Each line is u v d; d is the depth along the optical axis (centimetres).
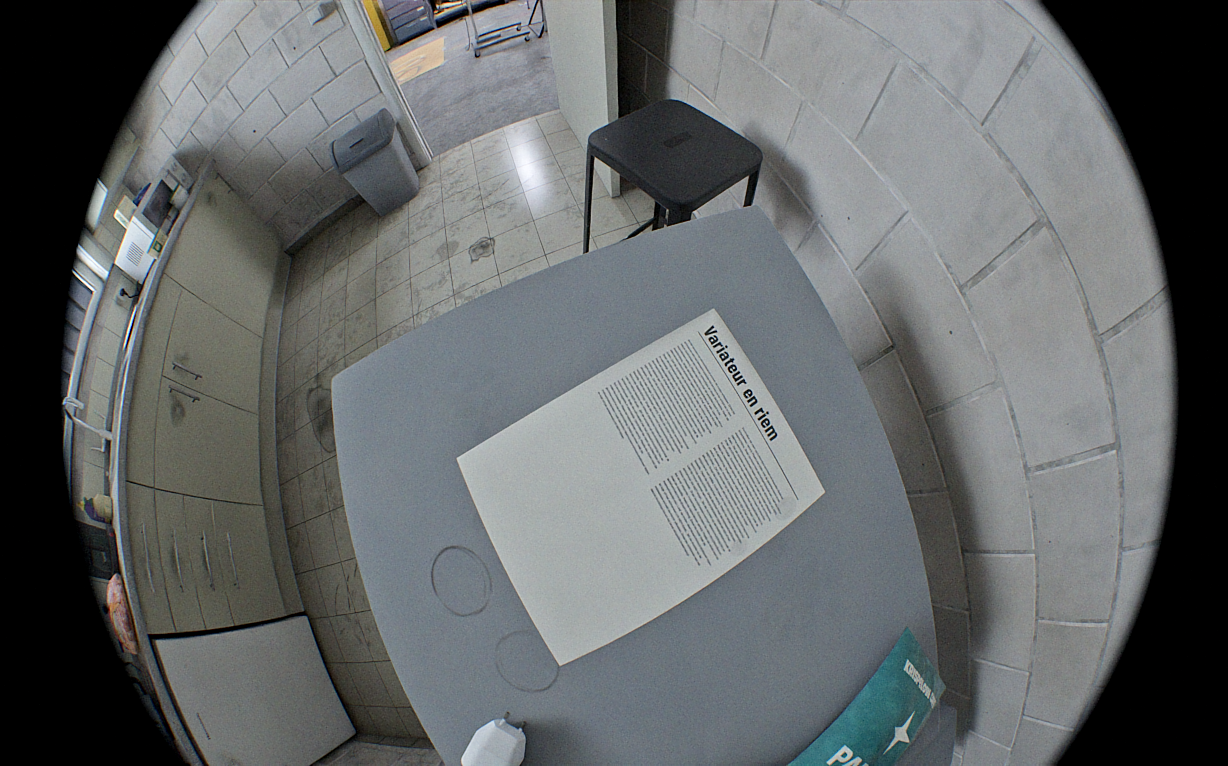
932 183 31.5
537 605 25.9
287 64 48.2
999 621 27.6
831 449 29.1
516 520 28.0
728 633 24.9
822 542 26.8
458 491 28.8
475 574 26.7
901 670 19.2
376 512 28.1
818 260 68.0
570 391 31.1
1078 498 13.6
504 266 122.4
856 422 29.7
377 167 109.5
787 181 66.4
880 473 28.2
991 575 32.5
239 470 73.6
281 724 36.1
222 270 73.0
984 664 28.3
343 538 94.5
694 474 28.8
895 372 55.7
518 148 143.7
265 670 45.1
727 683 23.5
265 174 83.3
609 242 124.1
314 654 72.8
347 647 82.0
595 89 90.6
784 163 63.6
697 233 35.9
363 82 83.5
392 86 95.1
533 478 29.0
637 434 29.9
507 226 128.2
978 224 26.3
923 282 41.9
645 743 21.8
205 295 62.7
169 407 40.6
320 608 85.6
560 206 130.2
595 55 76.1
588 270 34.7
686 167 51.0
